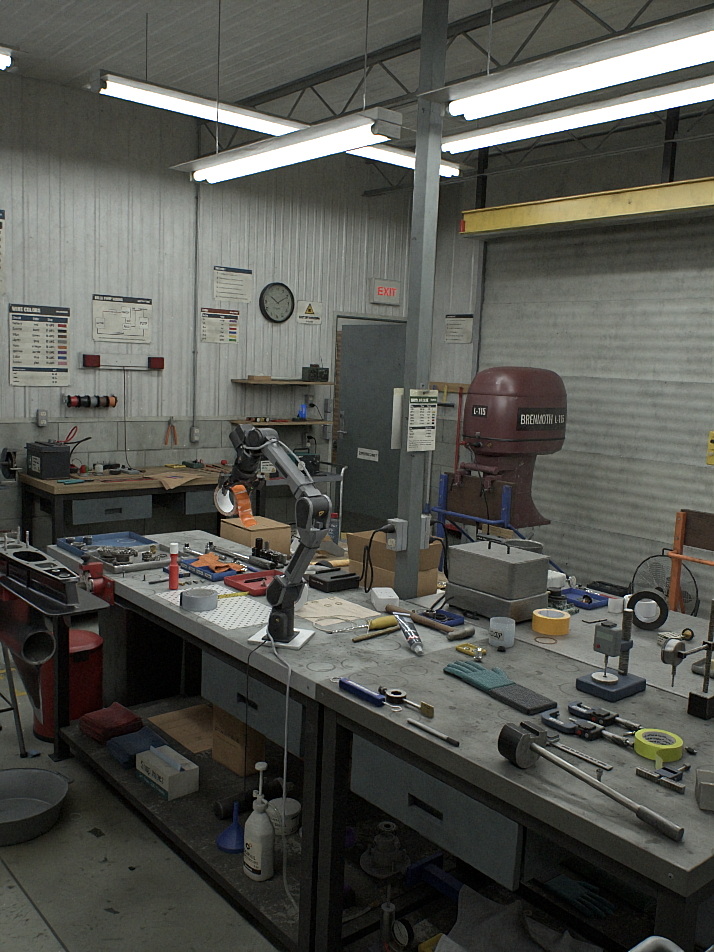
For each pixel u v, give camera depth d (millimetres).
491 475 5514
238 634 2504
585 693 2163
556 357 6599
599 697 2138
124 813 3216
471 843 1817
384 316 7279
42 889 2745
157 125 5792
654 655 2477
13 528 5522
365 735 2059
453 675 2249
